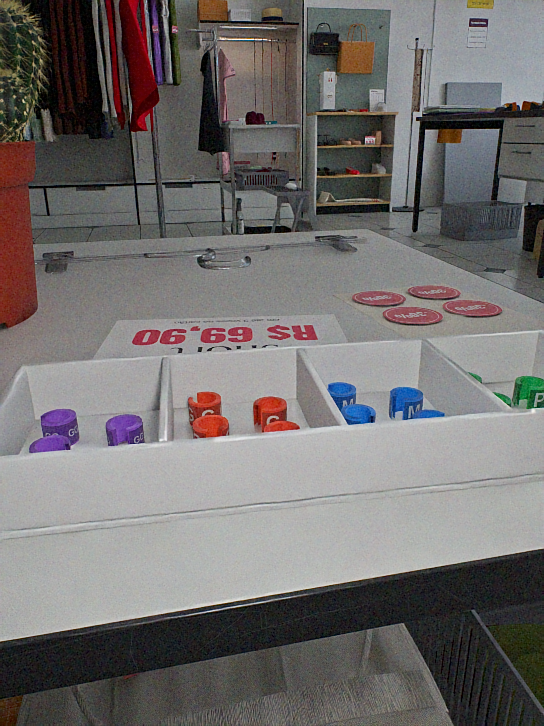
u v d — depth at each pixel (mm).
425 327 373
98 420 252
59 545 180
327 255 595
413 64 5627
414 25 5503
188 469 184
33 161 388
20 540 182
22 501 179
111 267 553
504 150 3321
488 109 4172
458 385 234
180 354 253
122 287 481
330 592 162
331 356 264
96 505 183
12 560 174
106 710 479
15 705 602
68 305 432
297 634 165
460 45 5658
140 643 154
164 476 184
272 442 186
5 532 182
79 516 184
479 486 206
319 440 188
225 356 256
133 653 155
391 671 510
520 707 569
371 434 191
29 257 397
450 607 175
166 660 158
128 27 1895
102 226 5095
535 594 181
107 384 252
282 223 5143
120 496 184
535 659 771
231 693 493
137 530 186
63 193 4932
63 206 4969
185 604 157
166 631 154
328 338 355
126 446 179
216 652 161
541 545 178
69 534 185
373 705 476
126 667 156
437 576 169
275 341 351
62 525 185
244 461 186
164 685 499
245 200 5278
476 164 5967
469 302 421
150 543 180
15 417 223
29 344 353
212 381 259
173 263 567
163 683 501
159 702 484
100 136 5057
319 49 5287
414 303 425
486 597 176
